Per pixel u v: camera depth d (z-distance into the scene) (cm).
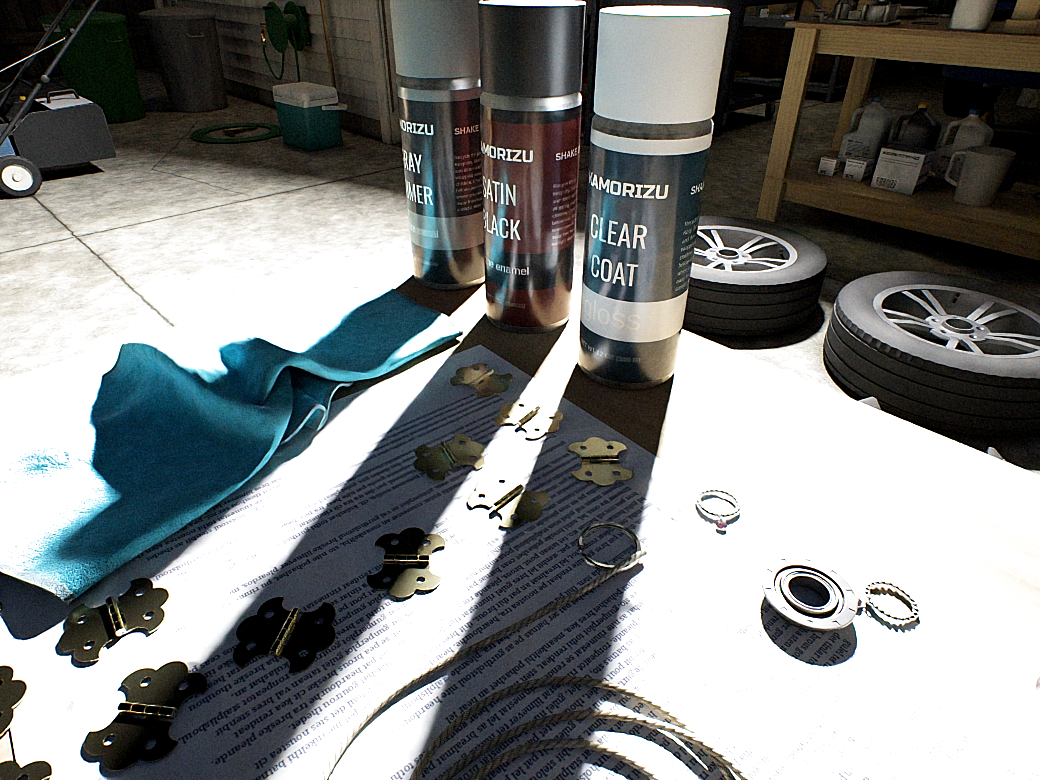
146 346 39.4
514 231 44.3
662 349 40.8
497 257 46.0
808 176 293.0
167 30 479.0
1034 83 344.7
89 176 362.6
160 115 503.3
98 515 31.8
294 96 400.3
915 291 197.1
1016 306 186.4
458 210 51.2
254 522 32.2
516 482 34.7
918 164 263.7
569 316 50.1
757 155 404.3
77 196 332.3
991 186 251.8
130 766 22.5
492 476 35.1
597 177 36.5
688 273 39.3
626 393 41.9
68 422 38.5
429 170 49.4
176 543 31.1
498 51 38.9
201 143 428.1
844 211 280.7
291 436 37.2
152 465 35.0
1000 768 22.5
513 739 23.3
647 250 36.9
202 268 255.8
